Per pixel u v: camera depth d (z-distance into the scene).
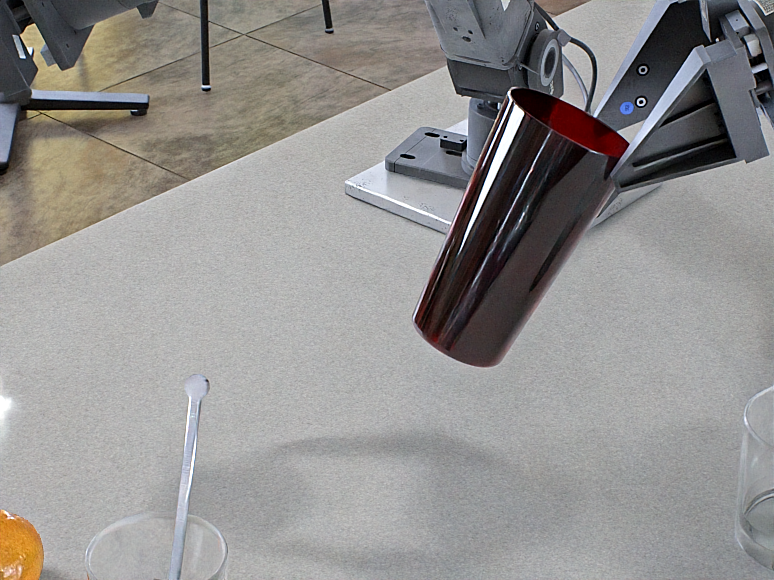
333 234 1.500
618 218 1.528
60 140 3.937
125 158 3.868
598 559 1.148
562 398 1.300
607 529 1.174
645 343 1.363
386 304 1.407
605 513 1.188
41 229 3.602
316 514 1.184
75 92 4.040
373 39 4.420
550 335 1.372
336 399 1.296
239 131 3.983
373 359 1.341
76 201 3.702
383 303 1.409
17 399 1.293
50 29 0.995
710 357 1.348
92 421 1.271
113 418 1.274
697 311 1.403
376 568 1.138
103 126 3.998
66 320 1.383
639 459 1.239
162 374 1.322
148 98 4.045
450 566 1.141
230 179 1.582
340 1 4.624
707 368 1.335
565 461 1.236
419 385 1.313
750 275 1.450
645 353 1.352
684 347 1.359
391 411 1.284
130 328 1.374
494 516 1.184
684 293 1.426
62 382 1.312
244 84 4.192
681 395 1.305
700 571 1.139
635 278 1.445
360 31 4.461
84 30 1.042
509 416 1.281
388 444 1.251
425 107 1.709
